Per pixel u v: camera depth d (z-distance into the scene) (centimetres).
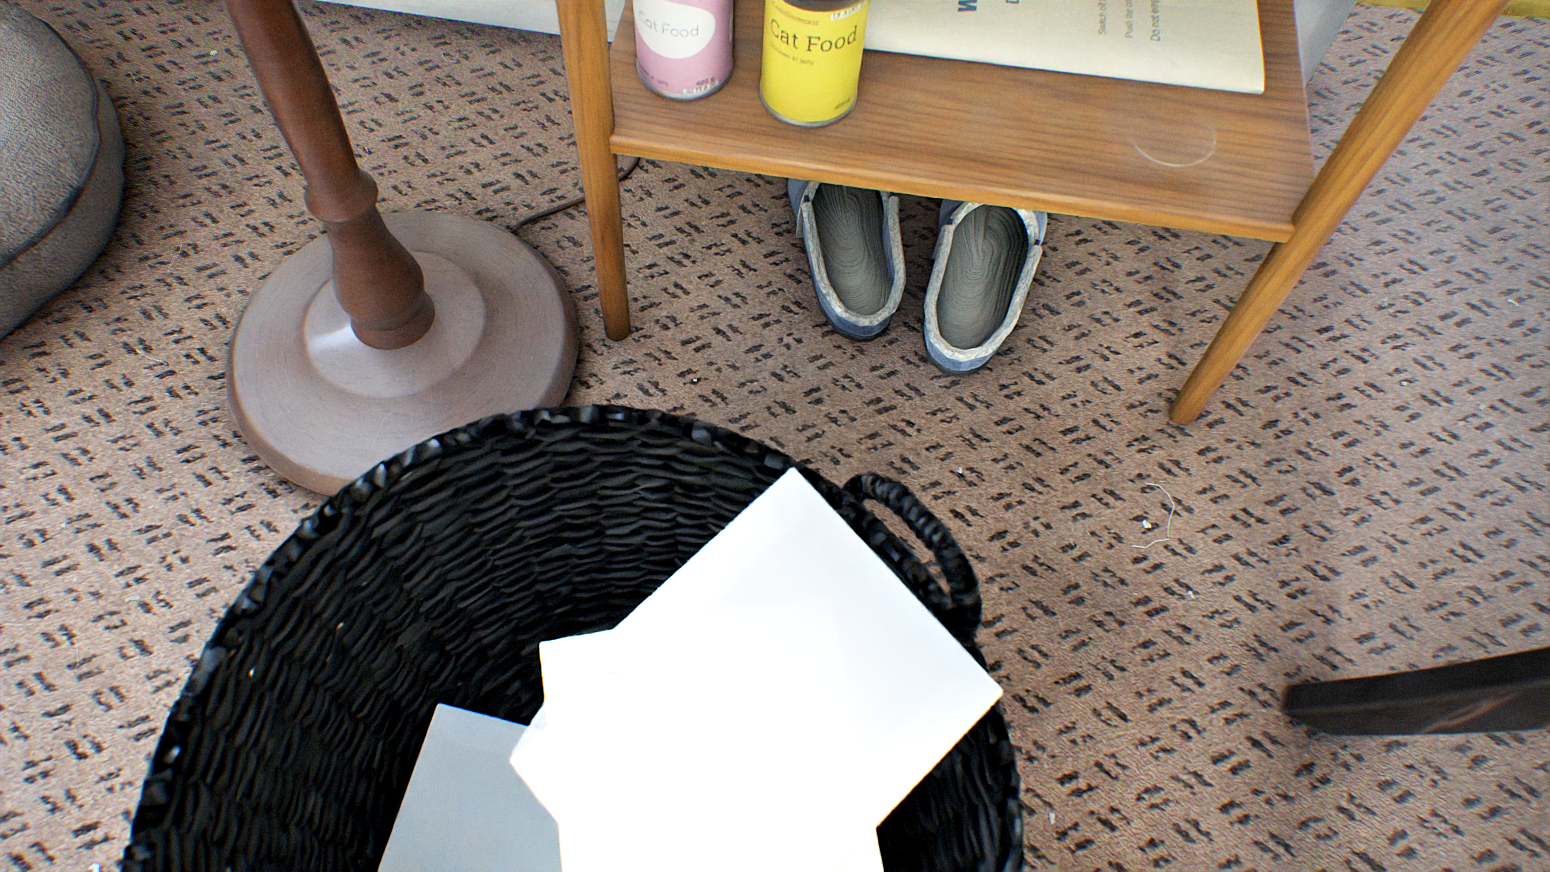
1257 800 82.4
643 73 82.3
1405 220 110.9
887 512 93.5
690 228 108.7
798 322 103.3
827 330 102.9
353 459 90.7
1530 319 105.0
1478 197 112.5
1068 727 84.7
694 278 105.6
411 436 91.5
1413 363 102.3
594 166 82.1
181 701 59.0
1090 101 83.1
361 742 77.3
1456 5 61.2
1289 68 85.2
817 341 102.2
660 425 68.6
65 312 102.0
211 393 98.0
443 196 110.0
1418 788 83.2
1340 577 91.5
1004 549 92.0
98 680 85.1
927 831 67.3
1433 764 84.1
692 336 102.2
